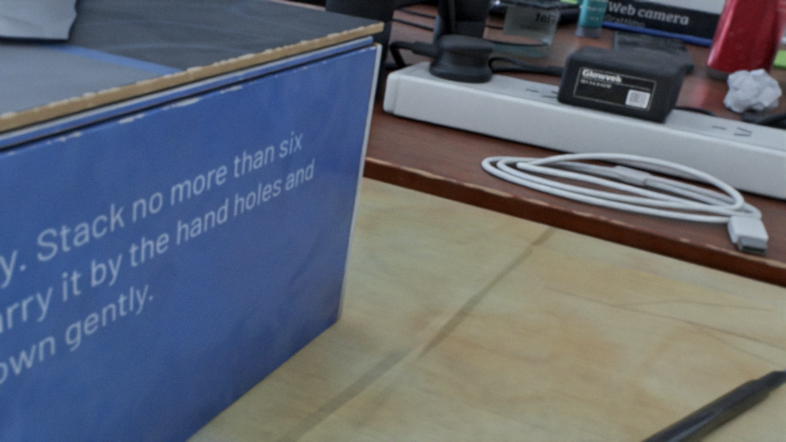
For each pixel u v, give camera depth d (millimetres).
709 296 426
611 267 445
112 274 222
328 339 355
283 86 265
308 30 284
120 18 270
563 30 1042
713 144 547
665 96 554
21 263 192
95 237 211
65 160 193
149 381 254
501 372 346
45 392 214
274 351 322
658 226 485
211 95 234
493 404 325
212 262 263
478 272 426
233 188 259
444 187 523
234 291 281
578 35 1020
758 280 464
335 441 295
